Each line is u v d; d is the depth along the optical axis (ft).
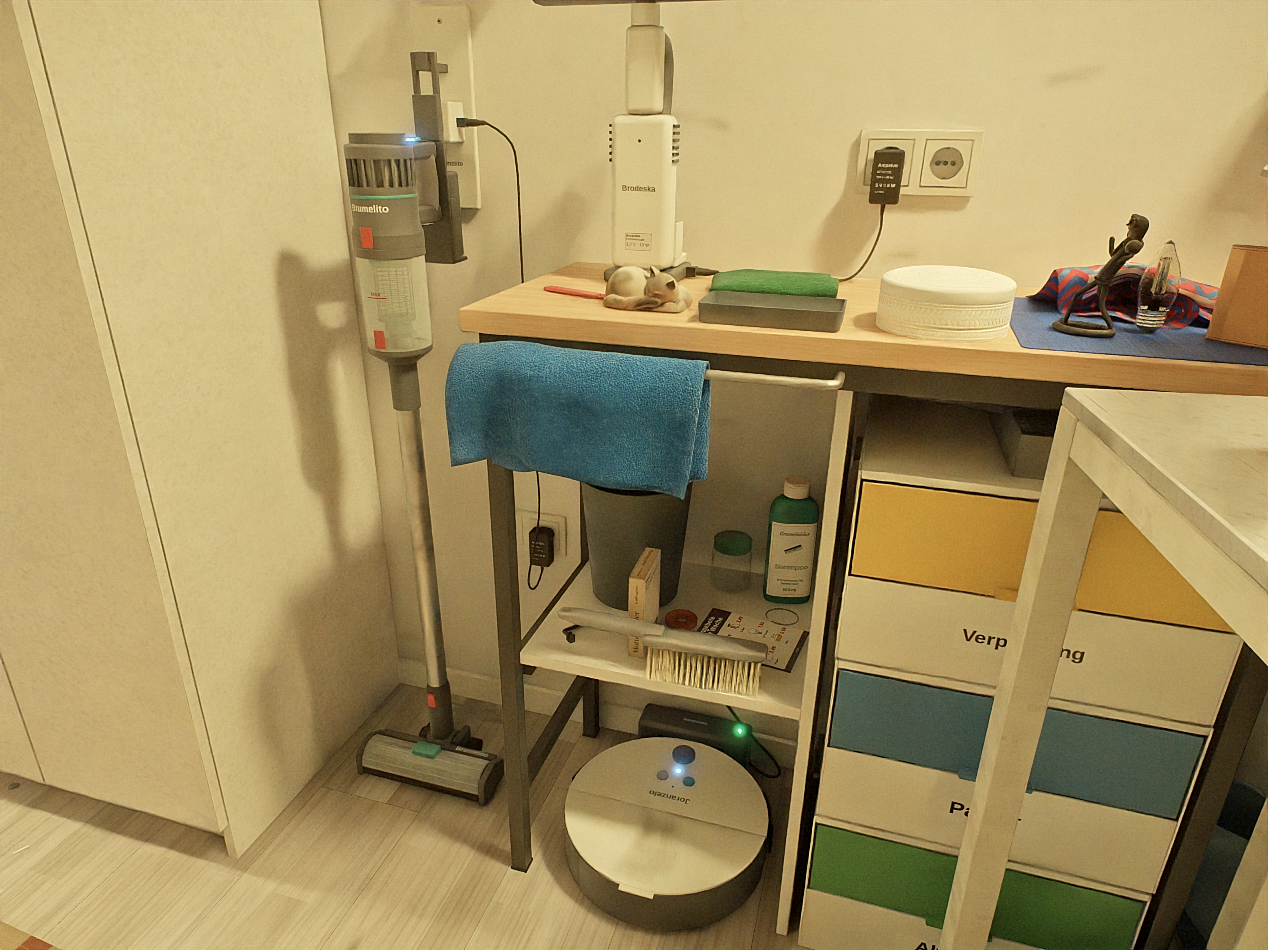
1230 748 2.874
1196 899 3.579
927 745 3.244
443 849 4.361
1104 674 2.920
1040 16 3.239
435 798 4.689
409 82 4.094
